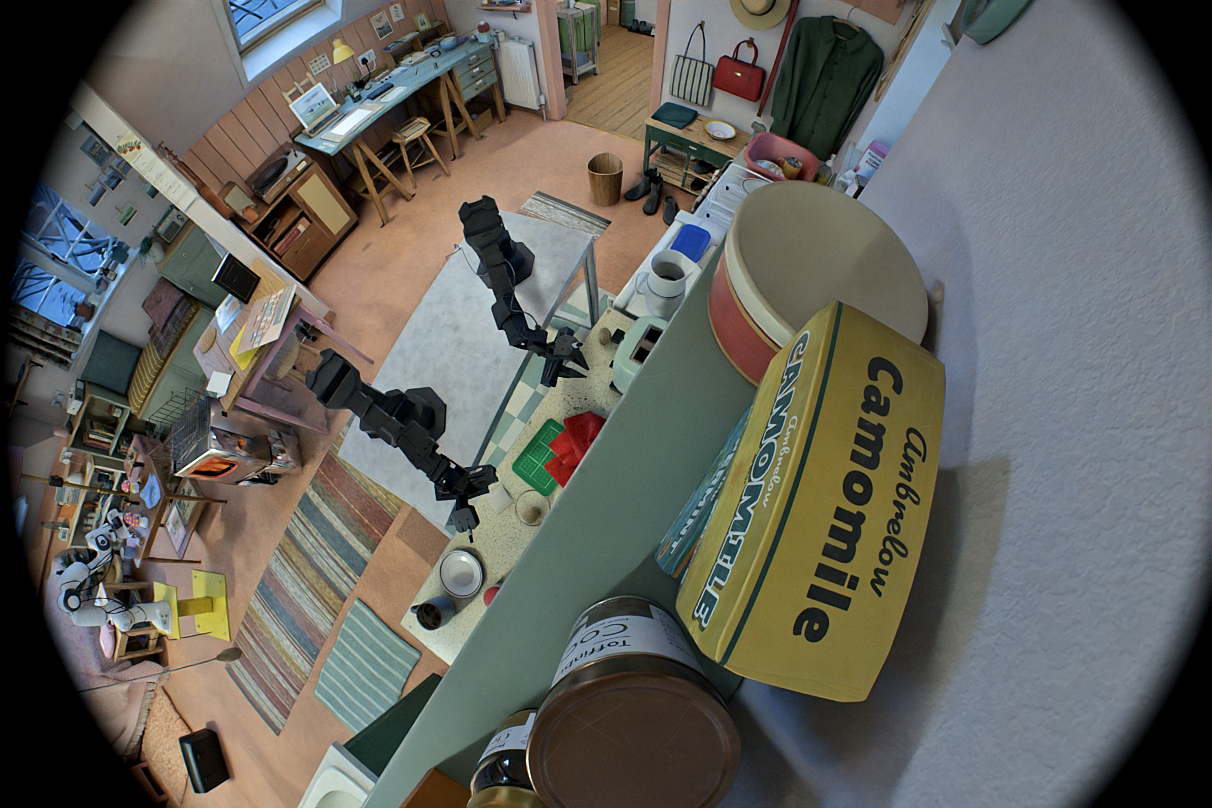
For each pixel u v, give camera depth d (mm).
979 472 130
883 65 1207
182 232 1390
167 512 1521
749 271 222
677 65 1801
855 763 93
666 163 2495
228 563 1483
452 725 195
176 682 1079
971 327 180
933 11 551
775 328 215
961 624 96
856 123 1437
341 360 612
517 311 771
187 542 1336
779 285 220
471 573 840
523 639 224
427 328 1126
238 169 1448
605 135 2678
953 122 293
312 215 1912
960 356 182
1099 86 73
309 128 1607
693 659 151
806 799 97
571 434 950
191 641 1234
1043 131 130
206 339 1181
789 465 110
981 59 237
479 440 1012
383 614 1512
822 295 219
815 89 1508
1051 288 115
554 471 922
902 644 118
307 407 1866
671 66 1876
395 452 989
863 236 240
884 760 83
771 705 170
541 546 247
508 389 1066
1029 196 143
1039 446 99
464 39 2062
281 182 1574
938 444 113
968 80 268
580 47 3125
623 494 261
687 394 287
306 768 1088
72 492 893
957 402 169
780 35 1376
